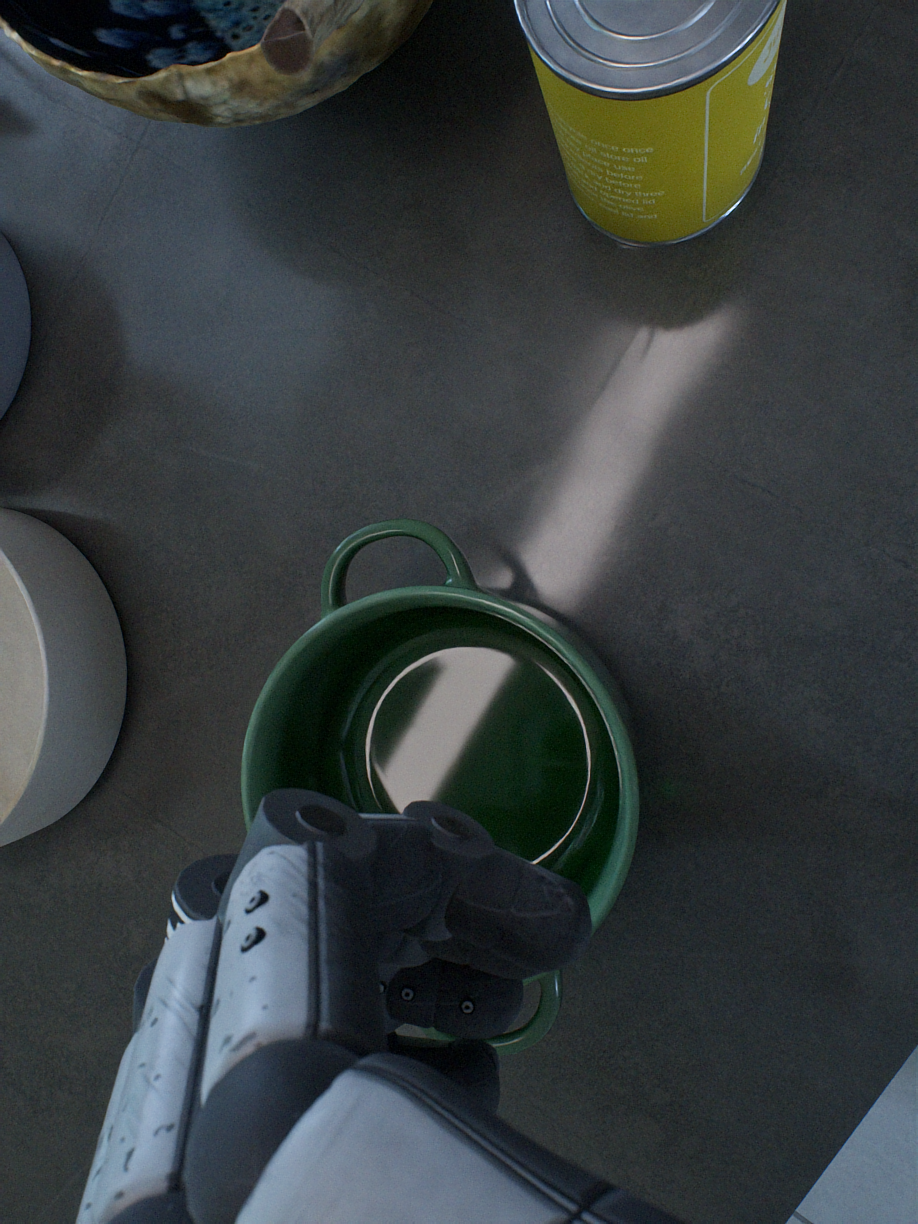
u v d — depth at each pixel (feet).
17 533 1.216
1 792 1.341
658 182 0.931
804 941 1.067
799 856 1.067
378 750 1.182
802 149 1.058
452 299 1.174
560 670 1.112
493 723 1.140
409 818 0.503
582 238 1.128
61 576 1.219
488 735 1.141
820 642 1.058
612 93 0.770
